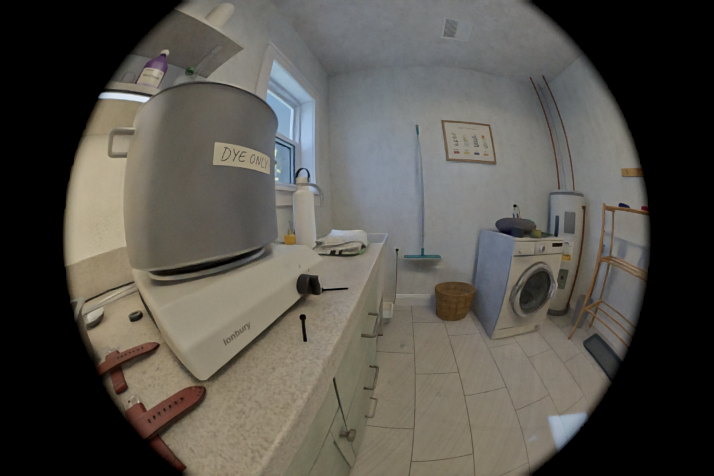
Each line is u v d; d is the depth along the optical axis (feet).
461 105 4.187
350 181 5.585
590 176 1.821
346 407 0.824
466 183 4.701
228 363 0.339
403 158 5.058
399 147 5.021
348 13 1.970
